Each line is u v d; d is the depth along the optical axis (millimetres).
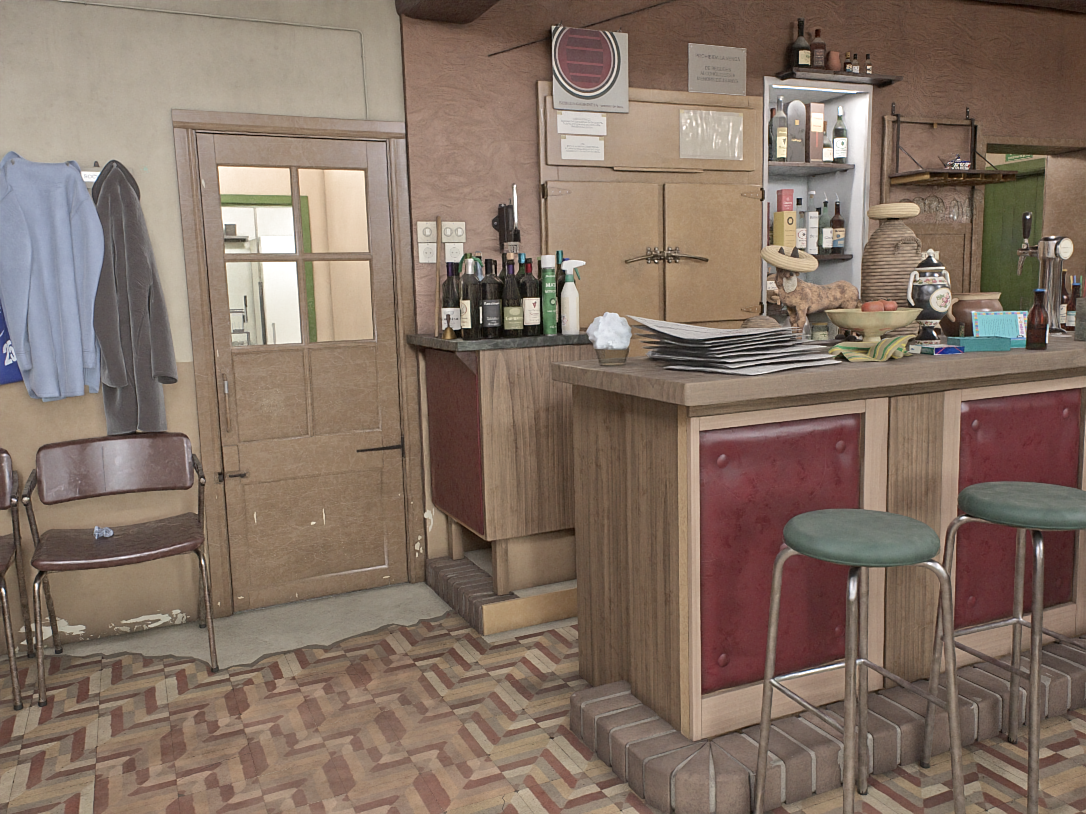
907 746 2407
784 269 2880
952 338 2706
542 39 3926
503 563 3453
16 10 3144
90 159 3284
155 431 3320
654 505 2405
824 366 2351
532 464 3426
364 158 3699
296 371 3688
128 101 3316
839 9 4602
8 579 3322
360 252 3744
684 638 2325
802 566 2422
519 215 3978
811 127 4753
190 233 3436
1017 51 5169
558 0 3946
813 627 2462
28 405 3286
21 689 3048
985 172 4770
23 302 3094
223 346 3545
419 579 3990
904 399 2507
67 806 2345
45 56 3194
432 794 2332
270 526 3709
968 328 3077
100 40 3259
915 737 2416
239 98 3474
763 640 2390
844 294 3015
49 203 3152
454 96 3793
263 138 3525
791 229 4761
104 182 3206
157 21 3329
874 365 2338
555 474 3473
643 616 2509
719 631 2324
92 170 3275
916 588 2609
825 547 1876
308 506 3767
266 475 3671
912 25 4819
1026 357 2541
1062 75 5346
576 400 2852
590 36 3967
